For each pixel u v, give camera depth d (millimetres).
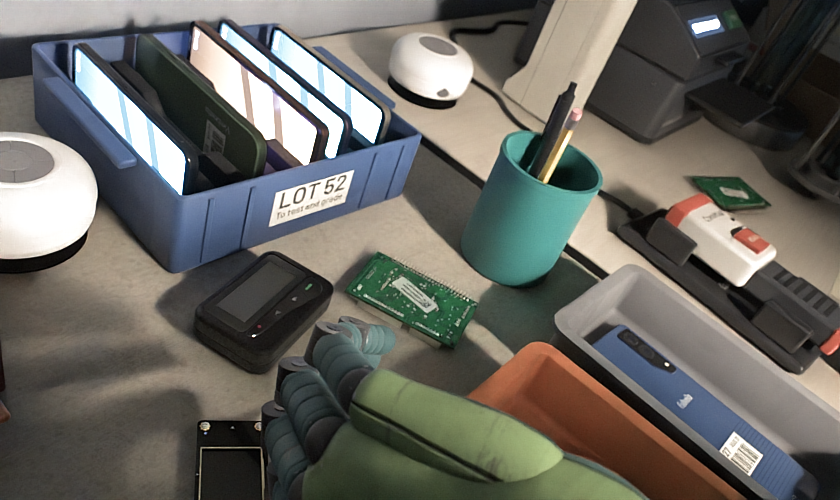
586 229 630
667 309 512
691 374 512
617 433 406
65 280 409
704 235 589
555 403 428
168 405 367
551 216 487
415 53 692
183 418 364
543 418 434
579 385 412
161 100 511
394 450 197
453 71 695
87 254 429
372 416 199
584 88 745
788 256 709
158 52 494
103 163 452
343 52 759
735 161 859
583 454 423
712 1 818
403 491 190
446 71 692
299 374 248
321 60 560
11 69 562
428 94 703
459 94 721
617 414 402
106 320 396
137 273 430
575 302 467
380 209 558
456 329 465
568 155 533
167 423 359
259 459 350
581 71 724
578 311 460
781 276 573
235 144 463
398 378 205
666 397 470
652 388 473
